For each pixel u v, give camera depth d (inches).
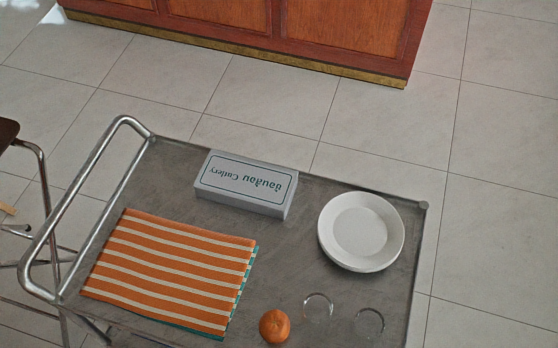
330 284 40.32
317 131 90.49
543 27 105.52
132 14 102.07
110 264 41.48
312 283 40.41
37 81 99.56
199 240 42.56
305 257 41.74
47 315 64.86
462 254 75.89
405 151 87.43
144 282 40.50
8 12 112.56
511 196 81.63
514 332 68.96
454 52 101.71
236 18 93.69
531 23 106.35
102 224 43.98
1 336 70.25
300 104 94.40
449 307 71.19
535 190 82.20
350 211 43.06
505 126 90.18
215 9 93.52
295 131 90.61
